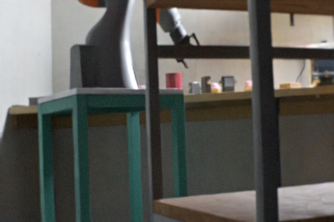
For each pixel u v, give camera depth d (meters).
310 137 3.131
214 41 3.262
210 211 0.917
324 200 0.967
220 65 3.251
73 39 3.452
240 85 3.224
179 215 1.019
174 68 3.310
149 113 1.166
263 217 0.733
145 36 1.179
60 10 3.475
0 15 2.865
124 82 2.100
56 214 3.453
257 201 0.748
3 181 2.833
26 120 3.069
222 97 2.672
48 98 2.139
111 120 3.366
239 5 1.183
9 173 2.898
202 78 2.805
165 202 1.093
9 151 2.909
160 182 1.166
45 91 3.375
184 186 2.122
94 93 1.947
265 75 0.741
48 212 2.205
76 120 1.914
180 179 2.115
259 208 0.743
